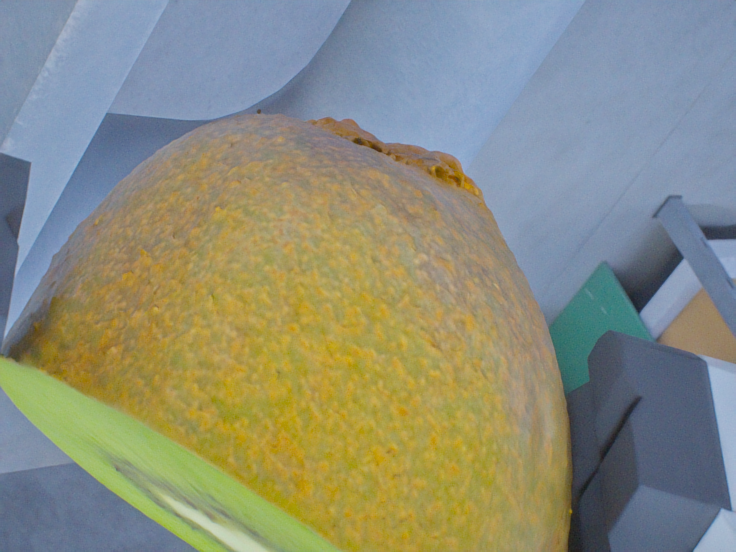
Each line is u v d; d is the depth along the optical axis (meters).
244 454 0.131
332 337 0.134
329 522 0.129
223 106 1.868
